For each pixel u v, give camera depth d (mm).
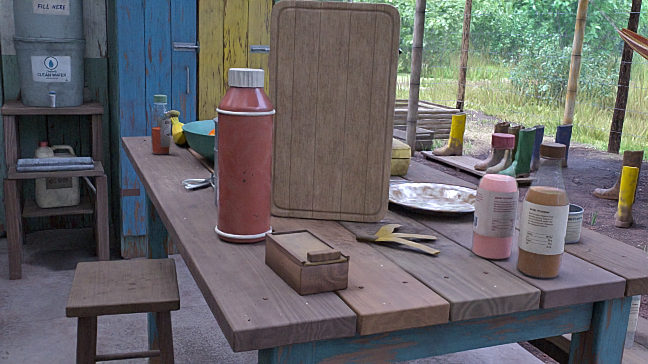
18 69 2832
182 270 2905
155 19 2794
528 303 880
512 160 4987
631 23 6274
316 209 1163
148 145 1815
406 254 1004
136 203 2941
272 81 1119
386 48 1090
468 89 11726
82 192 3308
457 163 5349
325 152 1138
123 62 2784
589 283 916
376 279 896
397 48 1088
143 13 2770
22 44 2757
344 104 1117
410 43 18207
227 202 1005
